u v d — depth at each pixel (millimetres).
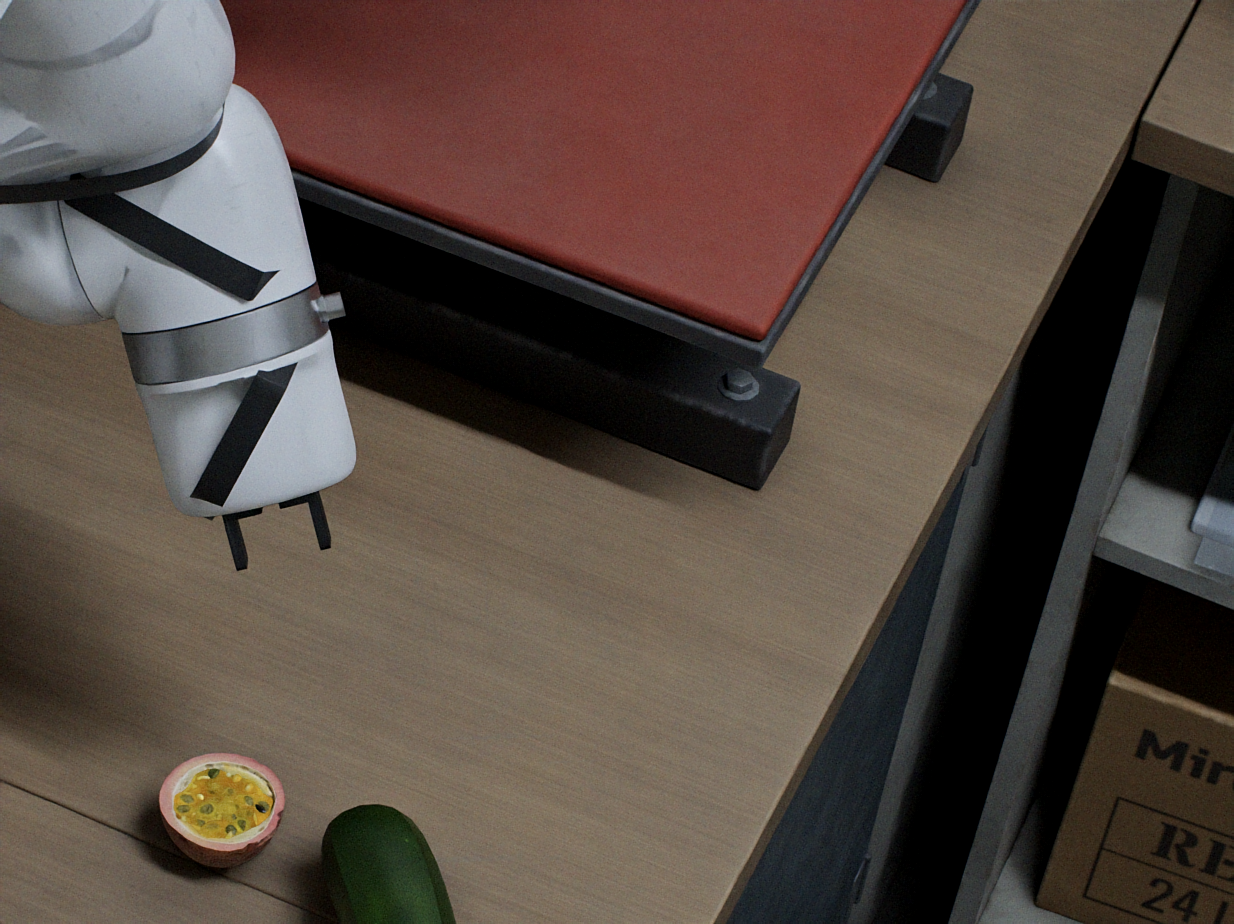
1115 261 2490
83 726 1556
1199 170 1902
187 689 1575
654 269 1574
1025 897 2498
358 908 1454
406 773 1554
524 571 1639
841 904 2354
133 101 1265
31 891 1495
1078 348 2468
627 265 1575
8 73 1255
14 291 1357
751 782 1567
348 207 1609
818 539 1668
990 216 1831
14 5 1214
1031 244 1820
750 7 1705
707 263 1580
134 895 1498
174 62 1263
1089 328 2490
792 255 1588
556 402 1701
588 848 1535
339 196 1607
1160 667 2328
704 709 1592
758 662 1614
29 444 1667
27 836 1514
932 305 1782
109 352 1711
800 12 1706
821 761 1973
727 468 1682
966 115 1848
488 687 1591
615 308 1581
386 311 1709
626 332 1692
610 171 1616
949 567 2217
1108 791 2386
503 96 1645
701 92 1659
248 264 1351
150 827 1523
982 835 2398
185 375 1360
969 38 1929
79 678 1574
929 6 1718
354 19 1674
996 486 2298
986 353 1762
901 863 2649
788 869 2016
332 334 1732
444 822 1538
